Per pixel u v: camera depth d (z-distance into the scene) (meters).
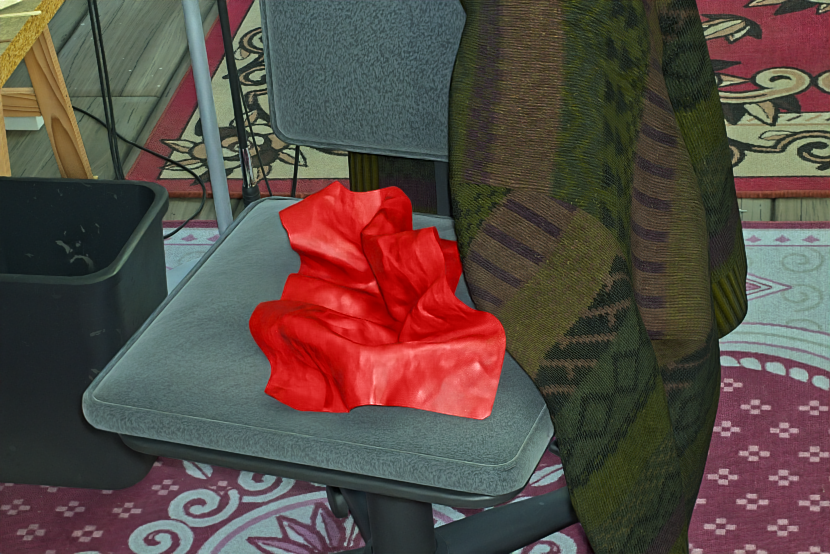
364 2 2.123
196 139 3.386
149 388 1.959
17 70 3.699
